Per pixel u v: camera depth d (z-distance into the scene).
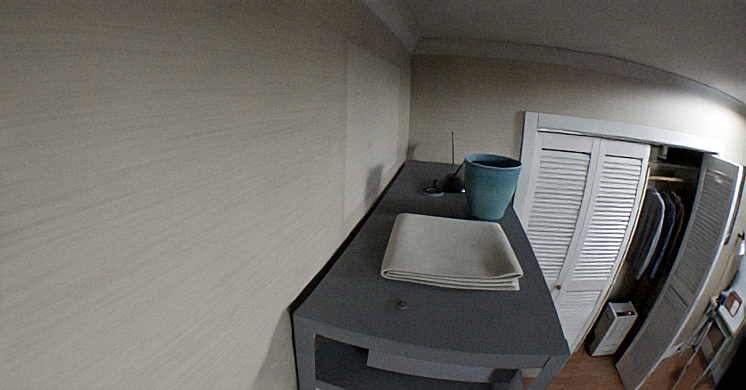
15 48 0.089
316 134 0.484
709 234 0.508
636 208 1.025
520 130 1.294
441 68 1.418
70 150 0.137
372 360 0.446
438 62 1.419
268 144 0.359
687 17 0.241
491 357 0.290
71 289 0.128
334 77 0.535
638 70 0.895
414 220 0.707
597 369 1.131
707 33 0.211
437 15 0.931
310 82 0.448
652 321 0.844
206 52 0.247
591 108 1.095
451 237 0.624
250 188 0.331
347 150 0.635
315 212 0.506
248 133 0.320
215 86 0.265
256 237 0.346
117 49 0.163
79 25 0.130
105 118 0.162
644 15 0.388
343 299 0.450
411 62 1.477
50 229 0.120
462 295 0.436
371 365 0.449
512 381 0.336
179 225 0.233
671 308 0.683
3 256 0.081
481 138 1.389
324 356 0.491
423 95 1.481
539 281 0.429
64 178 0.133
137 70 0.182
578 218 1.226
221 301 0.284
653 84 0.863
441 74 1.424
